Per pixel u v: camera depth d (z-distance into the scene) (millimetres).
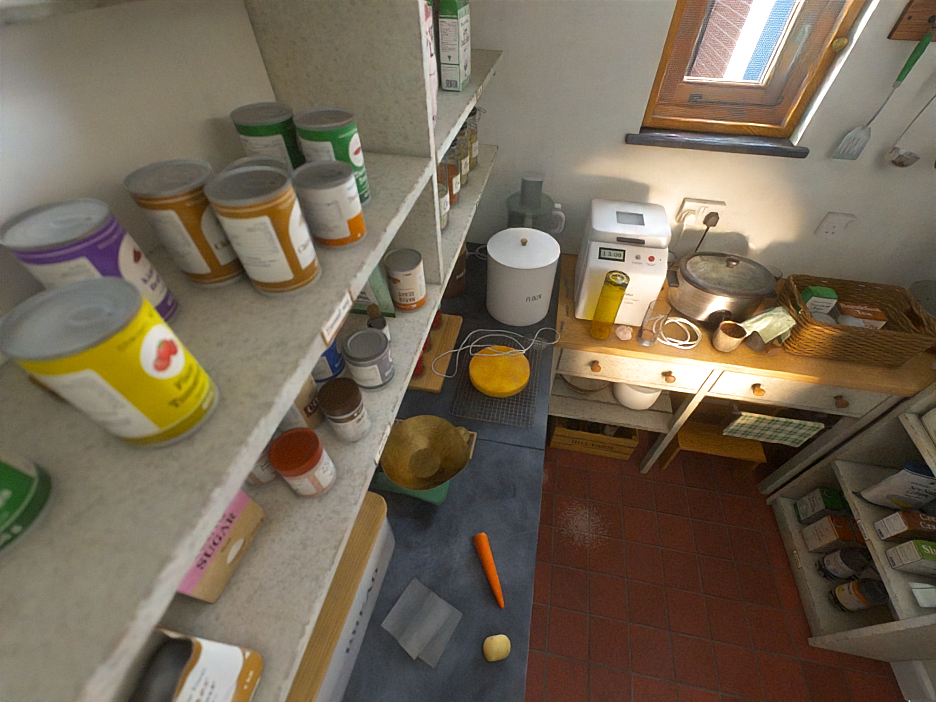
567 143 1400
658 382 1466
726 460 2035
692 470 1995
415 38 563
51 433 315
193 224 387
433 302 854
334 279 452
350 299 449
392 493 998
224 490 293
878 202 1359
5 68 338
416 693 743
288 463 503
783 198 1405
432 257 841
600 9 1125
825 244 1497
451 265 949
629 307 1344
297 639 455
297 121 493
